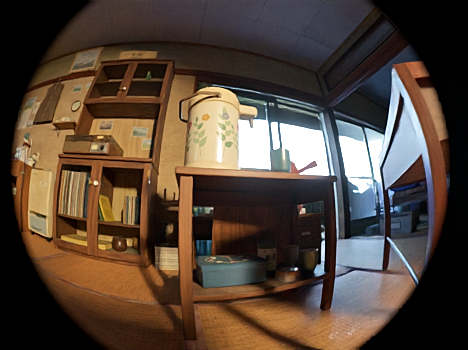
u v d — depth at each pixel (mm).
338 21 1389
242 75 1984
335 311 388
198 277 468
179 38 1842
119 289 551
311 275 454
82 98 1433
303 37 1781
